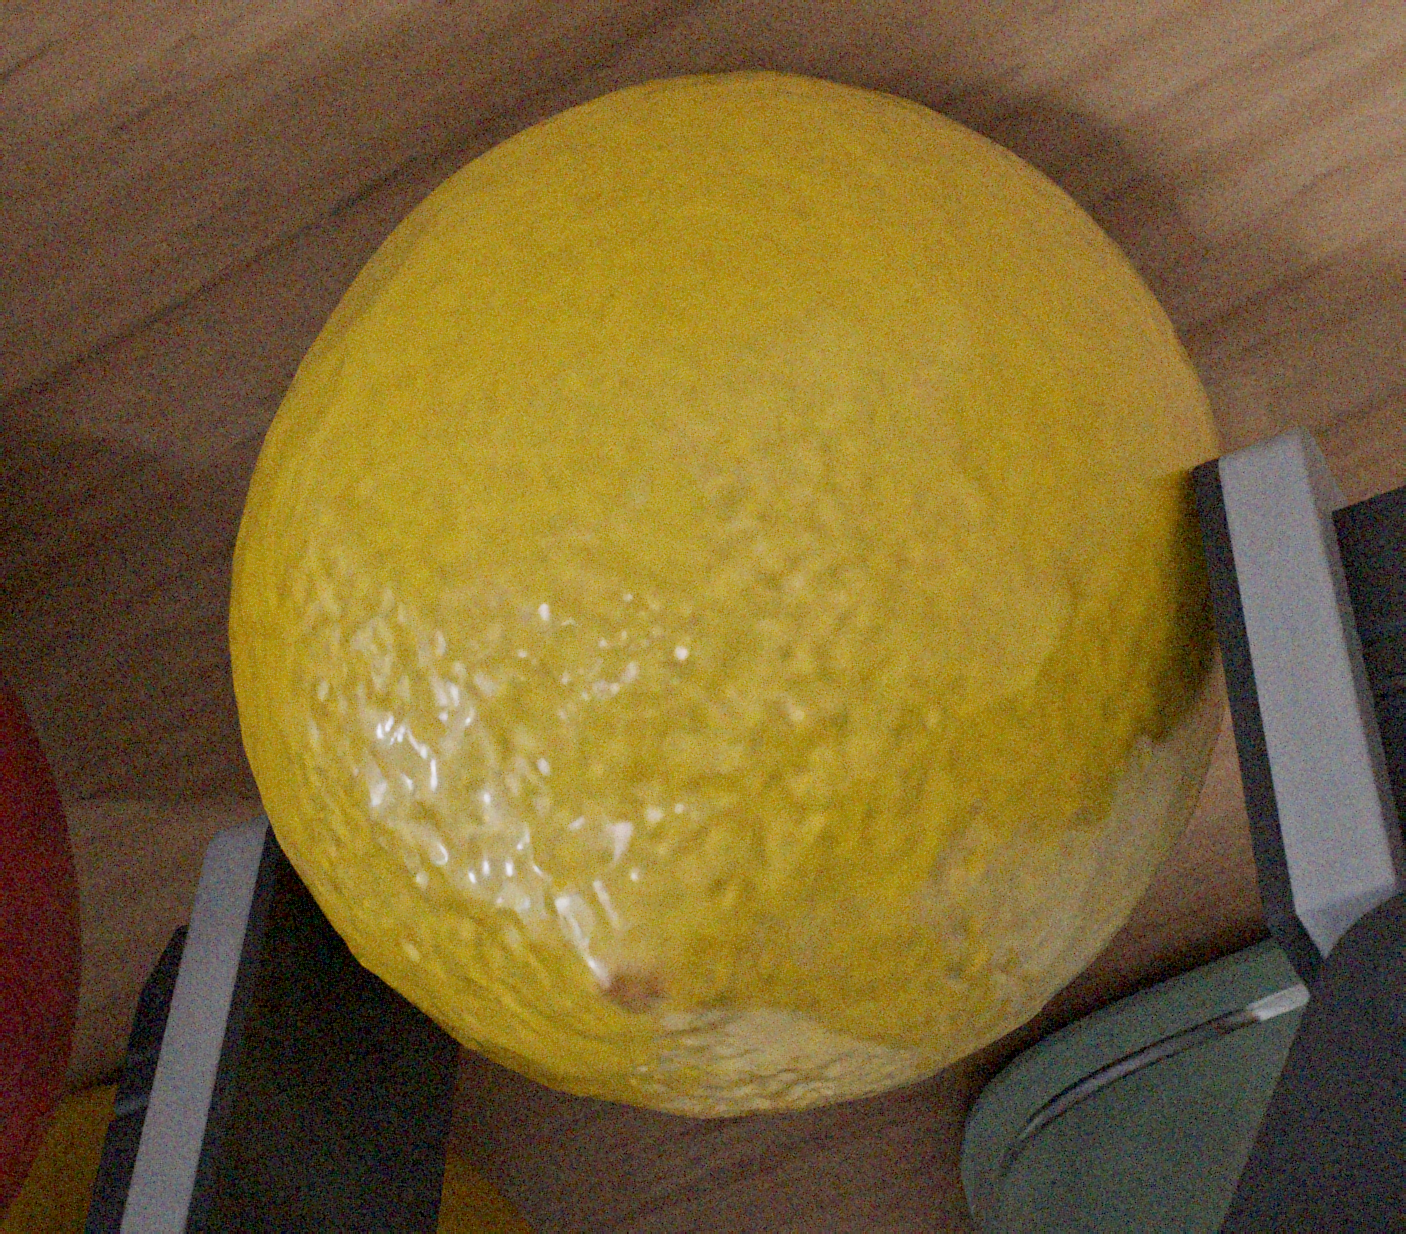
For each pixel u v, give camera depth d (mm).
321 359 157
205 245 194
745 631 137
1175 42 185
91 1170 240
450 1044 183
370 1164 168
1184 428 156
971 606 140
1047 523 143
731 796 139
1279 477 148
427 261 154
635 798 139
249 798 238
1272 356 206
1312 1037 120
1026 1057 265
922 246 148
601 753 139
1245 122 190
